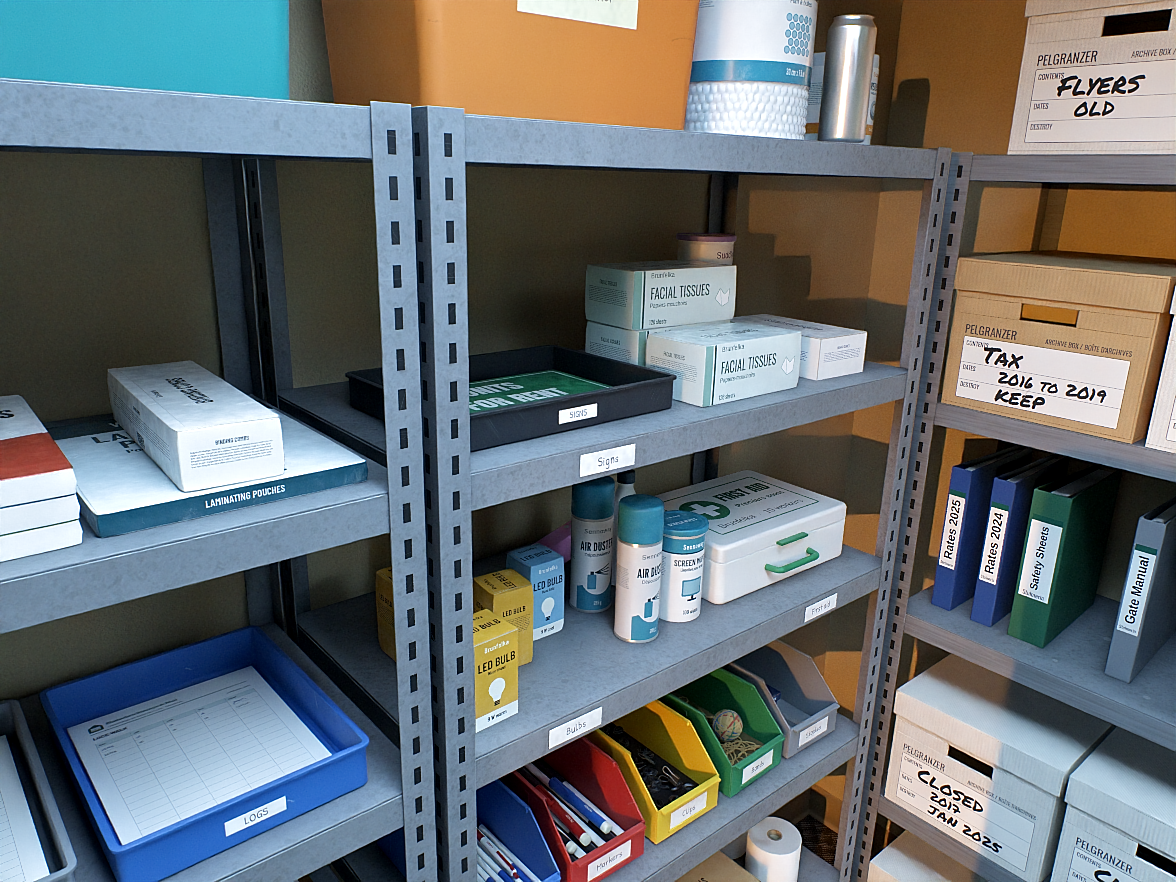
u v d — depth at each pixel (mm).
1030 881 1614
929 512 2089
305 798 890
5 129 571
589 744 1368
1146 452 1336
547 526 1605
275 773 939
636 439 1032
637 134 921
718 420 1124
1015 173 1412
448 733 947
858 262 2053
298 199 1165
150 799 896
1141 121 1270
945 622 1680
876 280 2090
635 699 1150
